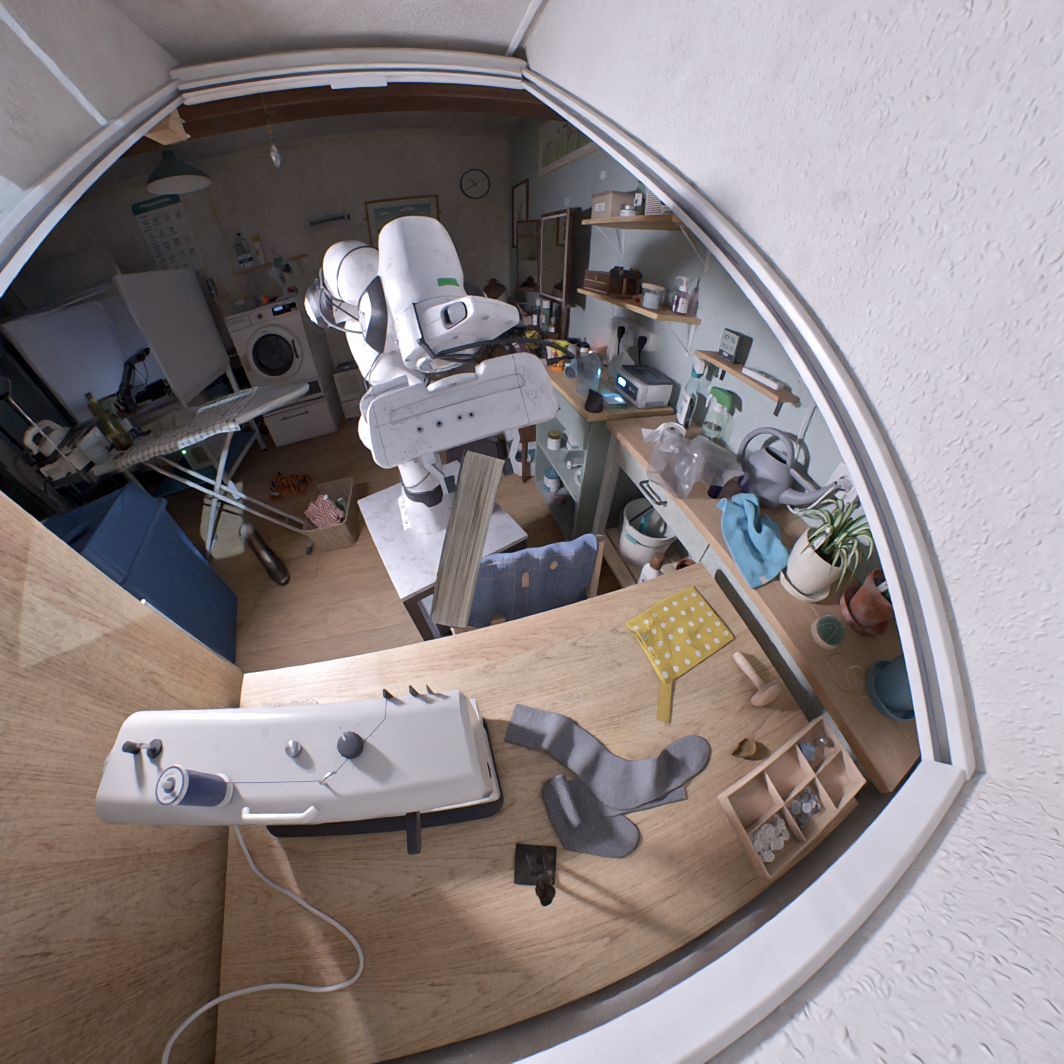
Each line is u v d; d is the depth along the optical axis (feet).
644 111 0.810
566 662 1.847
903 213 0.355
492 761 1.360
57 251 3.520
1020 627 0.324
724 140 0.623
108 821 0.452
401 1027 0.596
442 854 1.112
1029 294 0.236
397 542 2.970
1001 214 0.228
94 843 0.533
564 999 0.689
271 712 0.747
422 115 4.450
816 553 1.768
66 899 0.391
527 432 6.022
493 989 0.716
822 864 0.904
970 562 0.412
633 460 3.360
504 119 4.926
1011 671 0.335
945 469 0.441
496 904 0.964
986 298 0.292
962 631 0.430
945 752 0.433
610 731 1.556
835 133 0.385
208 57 0.849
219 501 6.593
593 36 0.801
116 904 0.499
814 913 0.299
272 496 6.456
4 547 0.531
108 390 4.409
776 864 0.858
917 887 0.267
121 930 0.470
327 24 0.881
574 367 4.212
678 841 1.126
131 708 0.877
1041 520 0.288
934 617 0.460
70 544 2.461
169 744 0.605
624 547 4.299
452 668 1.811
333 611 4.698
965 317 0.332
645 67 0.697
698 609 2.061
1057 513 0.265
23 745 0.459
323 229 6.104
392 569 2.753
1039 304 0.228
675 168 0.834
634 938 0.841
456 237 7.424
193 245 4.981
